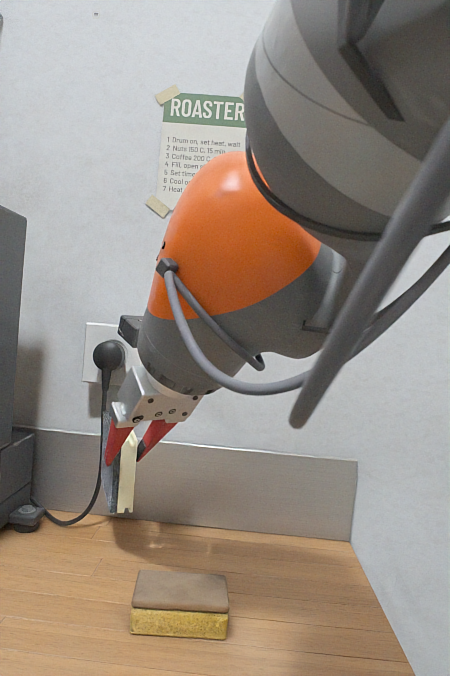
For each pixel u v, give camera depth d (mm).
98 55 693
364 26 153
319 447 698
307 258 346
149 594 454
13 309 586
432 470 692
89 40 693
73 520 646
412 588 699
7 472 608
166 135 691
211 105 687
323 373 117
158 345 404
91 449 699
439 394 688
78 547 601
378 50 163
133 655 417
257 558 615
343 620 496
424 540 696
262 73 211
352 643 459
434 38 150
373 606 526
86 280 705
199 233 331
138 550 608
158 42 689
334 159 200
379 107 172
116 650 421
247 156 256
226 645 441
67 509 703
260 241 326
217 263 333
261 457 688
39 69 697
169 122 690
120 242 701
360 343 224
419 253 683
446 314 684
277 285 340
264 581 560
